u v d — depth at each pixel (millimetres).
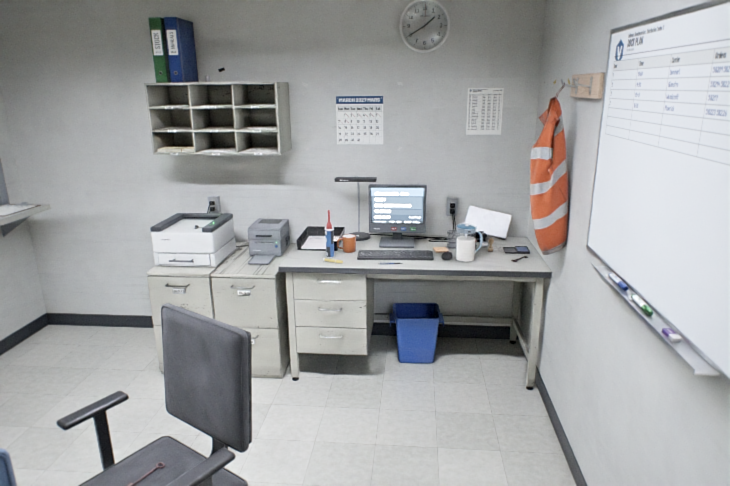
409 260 3049
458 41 3203
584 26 2369
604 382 2048
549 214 2497
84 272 3886
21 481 2422
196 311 3150
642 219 1686
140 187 3657
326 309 3030
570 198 2540
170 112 3467
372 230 3360
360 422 2822
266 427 2789
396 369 3347
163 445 1934
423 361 3410
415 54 3247
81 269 3881
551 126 2411
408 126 3374
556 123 2404
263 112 3425
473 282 3635
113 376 3300
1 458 1128
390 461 2526
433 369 3342
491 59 3215
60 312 4003
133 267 3838
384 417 2862
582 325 2327
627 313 1838
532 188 2523
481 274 2881
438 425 2790
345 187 3526
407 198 3279
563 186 2486
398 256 3059
